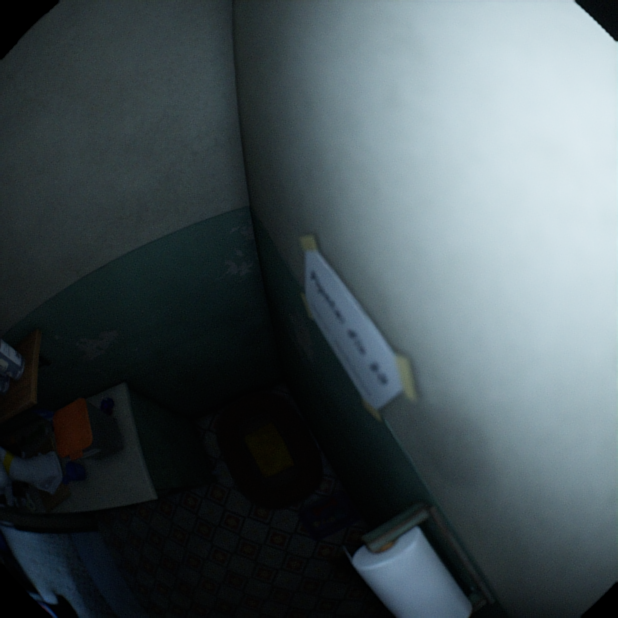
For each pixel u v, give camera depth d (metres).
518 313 0.093
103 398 0.705
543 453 0.087
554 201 0.058
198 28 0.175
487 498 0.141
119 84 0.187
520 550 0.094
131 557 0.730
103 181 0.305
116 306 0.528
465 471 0.166
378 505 0.560
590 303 0.056
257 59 0.198
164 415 1.011
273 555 0.945
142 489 0.550
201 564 0.839
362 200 0.174
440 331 0.153
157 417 0.927
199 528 0.992
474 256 0.108
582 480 0.056
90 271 0.415
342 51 0.103
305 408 1.137
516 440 0.108
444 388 0.167
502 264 0.094
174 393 1.024
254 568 0.877
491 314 0.110
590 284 0.054
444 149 0.094
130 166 0.320
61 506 0.387
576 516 0.051
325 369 0.470
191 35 0.181
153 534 0.896
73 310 0.443
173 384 0.961
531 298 0.084
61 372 0.534
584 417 0.062
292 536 1.028
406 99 0.094
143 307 0.587
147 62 0.185
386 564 0.184
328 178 0.201
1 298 0.252
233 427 1.249
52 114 0.136
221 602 0.674
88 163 0.259
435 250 0.131
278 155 0.276
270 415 1.321
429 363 0.176
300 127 0.200
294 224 0.325
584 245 0.052
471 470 0.157
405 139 0.111
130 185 0.348
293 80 0.167
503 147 0.067
